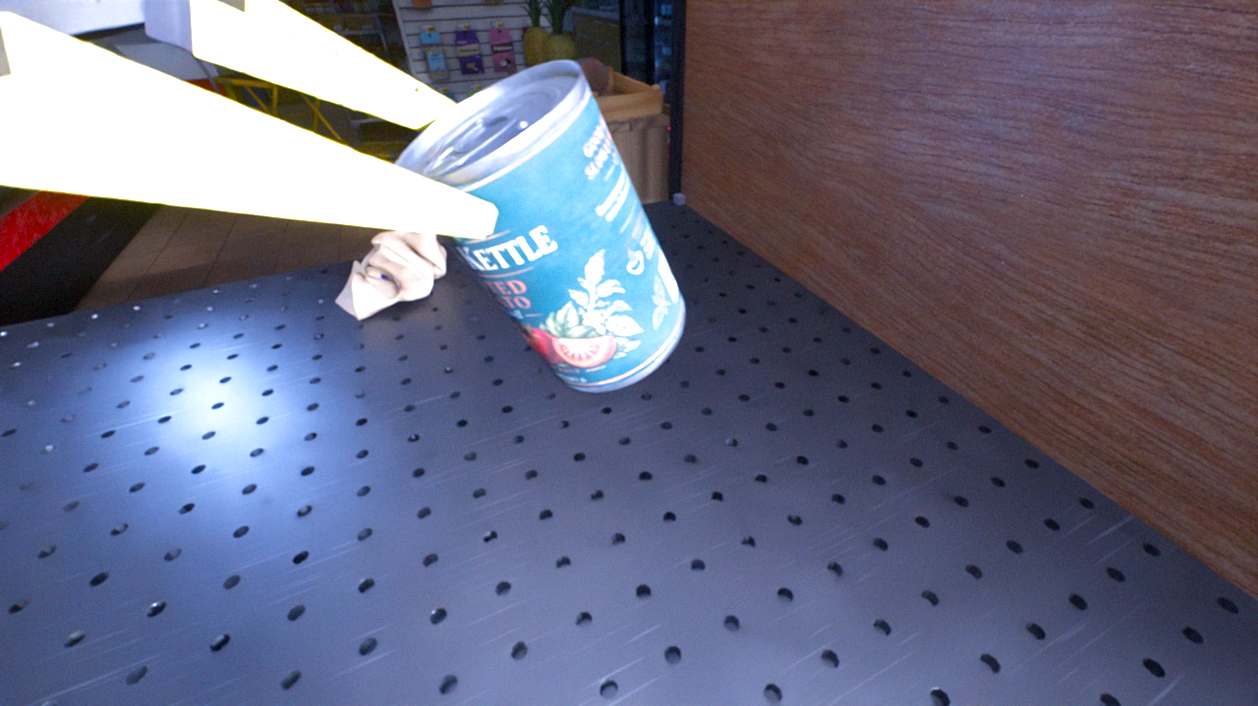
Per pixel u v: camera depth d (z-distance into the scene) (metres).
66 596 0.398
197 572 0.412
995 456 0.497
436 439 0.525
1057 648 0.358
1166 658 0.352
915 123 0.528
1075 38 0.389
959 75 0.475
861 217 0.627
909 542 0.425
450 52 2.654
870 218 0.615
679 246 0.878
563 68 0.164
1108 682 0.341
